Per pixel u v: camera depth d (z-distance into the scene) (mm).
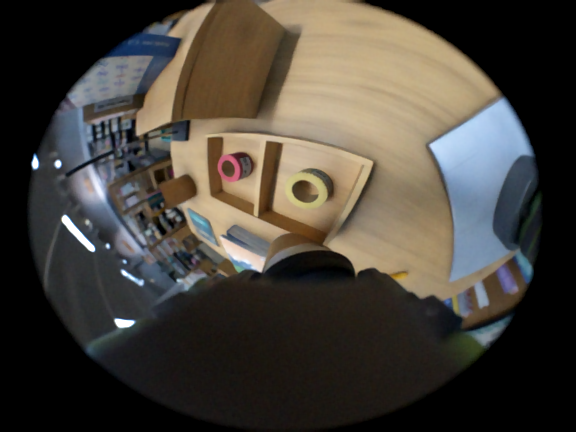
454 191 73
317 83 93
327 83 89
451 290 115
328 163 156
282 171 192
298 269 65
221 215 355
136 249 3446
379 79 54
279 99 129
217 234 444
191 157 284
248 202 256
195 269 3422
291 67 82
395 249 177
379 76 50
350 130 123
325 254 74
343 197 172
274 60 76
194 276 3375
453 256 101
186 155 291
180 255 3556
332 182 168
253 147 187
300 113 134
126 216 2671
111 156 1239
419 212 128
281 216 236
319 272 65
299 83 101
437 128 55
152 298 2670
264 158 161
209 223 420
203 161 270
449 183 75
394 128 93
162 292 3794
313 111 126
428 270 151
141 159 1654
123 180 922
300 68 80
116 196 887
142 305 1619
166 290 4022
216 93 80
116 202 913
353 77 68
